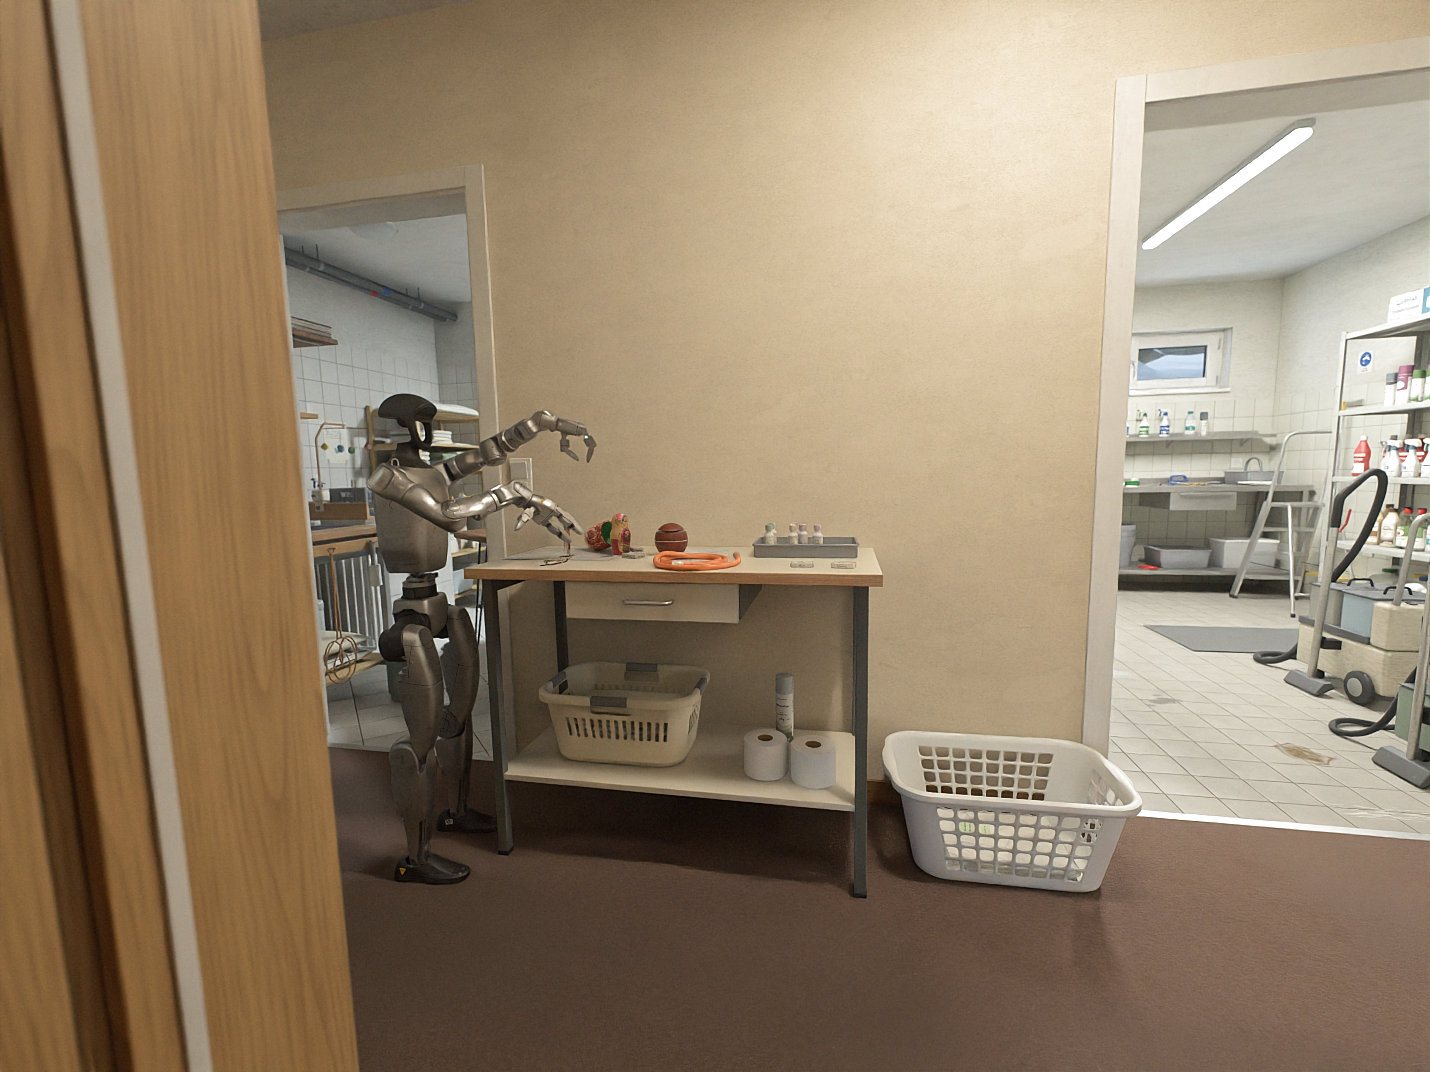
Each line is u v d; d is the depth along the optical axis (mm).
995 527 1871
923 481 1898
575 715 1790
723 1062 1157
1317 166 3260
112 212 354
